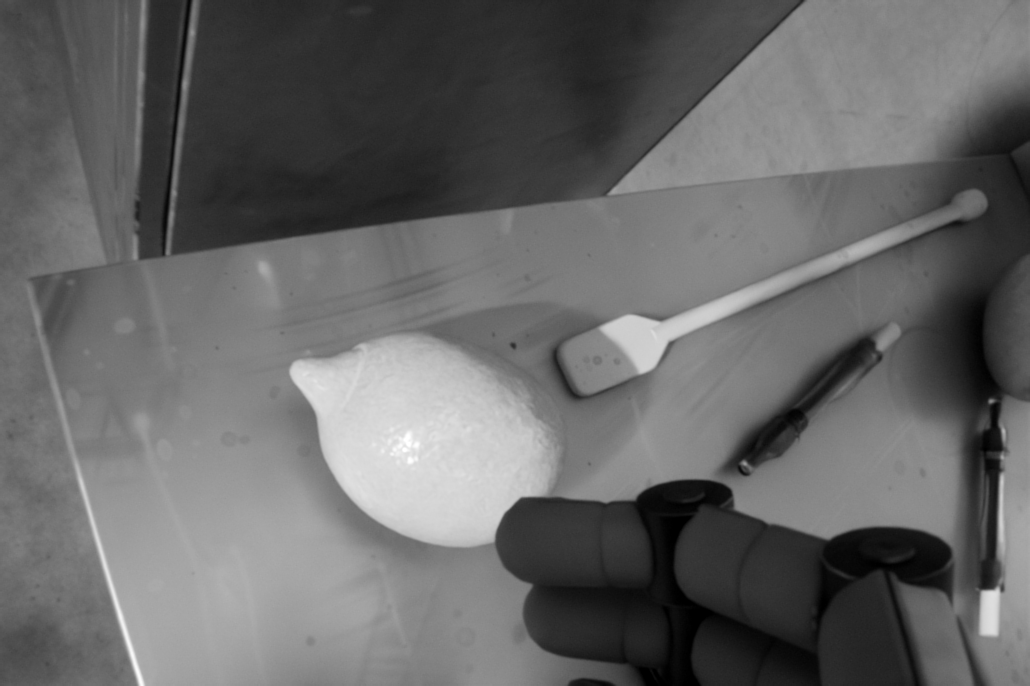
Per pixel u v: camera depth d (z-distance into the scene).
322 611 0.272
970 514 0.428
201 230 0.658
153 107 0.490
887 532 0.106
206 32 0.442
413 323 0.310
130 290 0.265
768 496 0.369
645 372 0.346
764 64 0.688
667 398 0.355
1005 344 0.428
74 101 0.851
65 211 1.033
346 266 0.302
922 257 0.456
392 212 0.758
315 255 0.298
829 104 0.646
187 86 0.480
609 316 0.351
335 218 0.728
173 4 0.414
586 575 0.127
